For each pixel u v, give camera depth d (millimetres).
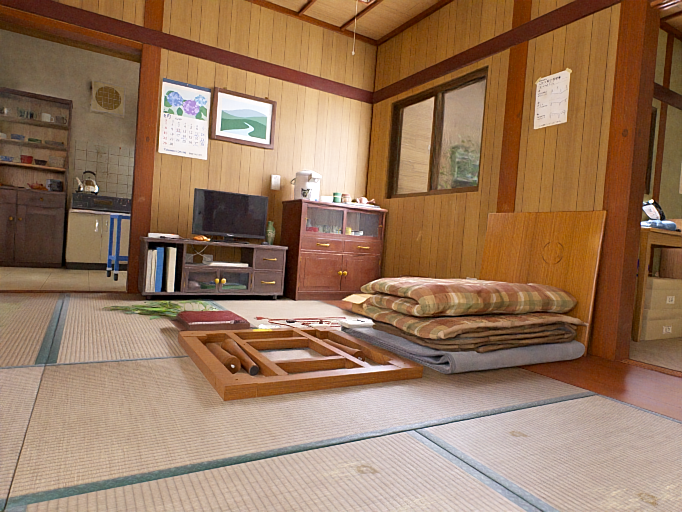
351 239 3695
